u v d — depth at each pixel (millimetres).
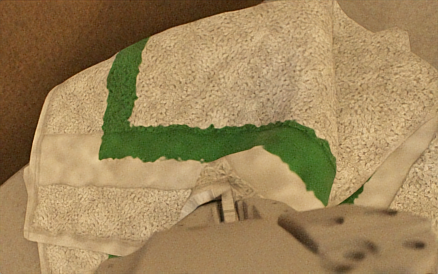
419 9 147
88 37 198
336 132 118
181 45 143
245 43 131
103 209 167
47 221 181
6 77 195
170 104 148
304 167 112
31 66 197
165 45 145
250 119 136
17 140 251
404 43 124
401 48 118
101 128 164
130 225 157
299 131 114
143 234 152
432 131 127
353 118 121
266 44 127
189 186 148
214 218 115
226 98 139
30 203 185
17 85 204
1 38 171
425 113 112
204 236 54
